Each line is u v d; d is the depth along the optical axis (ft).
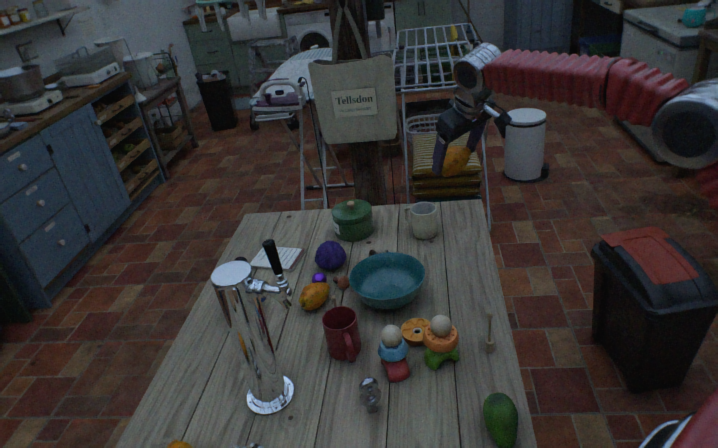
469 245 4.926
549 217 9.718
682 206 9.482
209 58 19.135
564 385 6.357
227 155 14.487
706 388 6.060
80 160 10.061
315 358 3.882
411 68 13.437
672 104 2.210
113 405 6.956
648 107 2.350
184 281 9.333
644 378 5.943
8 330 8.686
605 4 14.640
